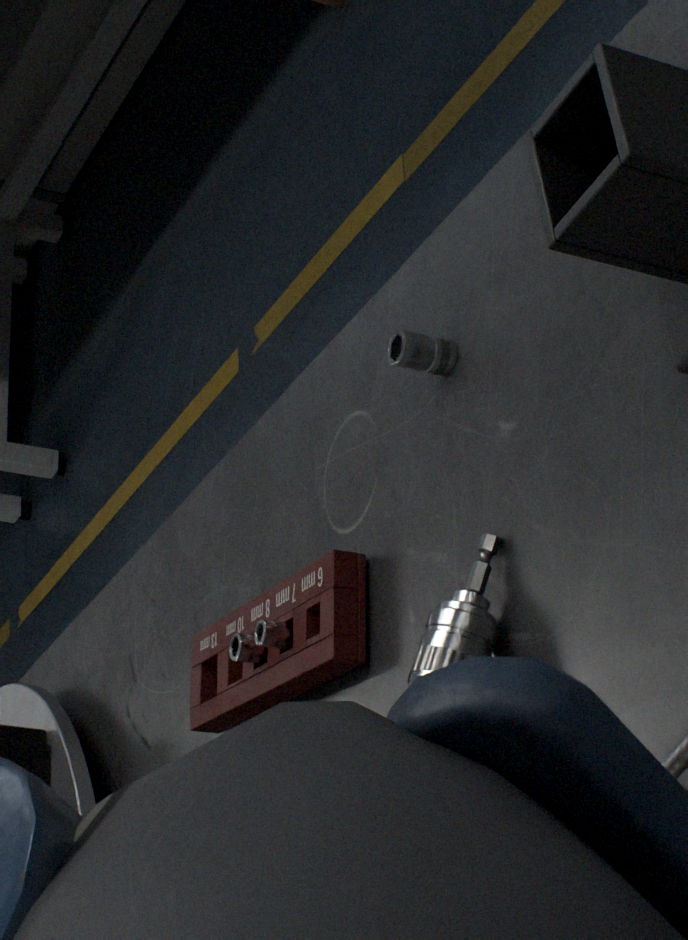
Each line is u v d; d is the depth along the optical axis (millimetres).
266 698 853
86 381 4149
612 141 606
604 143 606
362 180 2970
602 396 662
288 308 3160
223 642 897
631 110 560
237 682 873
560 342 694
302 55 3292
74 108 4033
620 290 662
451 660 680
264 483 929
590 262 684
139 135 4093
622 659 625
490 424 732
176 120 3875
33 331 4628
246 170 3451
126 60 4080
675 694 594
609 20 2353
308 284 3098
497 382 733
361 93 3029
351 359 859
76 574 3993
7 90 4146
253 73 3503
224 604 951
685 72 585
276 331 3193
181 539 1021
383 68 2966
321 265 3062
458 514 744
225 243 3489
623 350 655
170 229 3792
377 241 2883
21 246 4712
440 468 764
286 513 898
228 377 3361
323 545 854
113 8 3746
